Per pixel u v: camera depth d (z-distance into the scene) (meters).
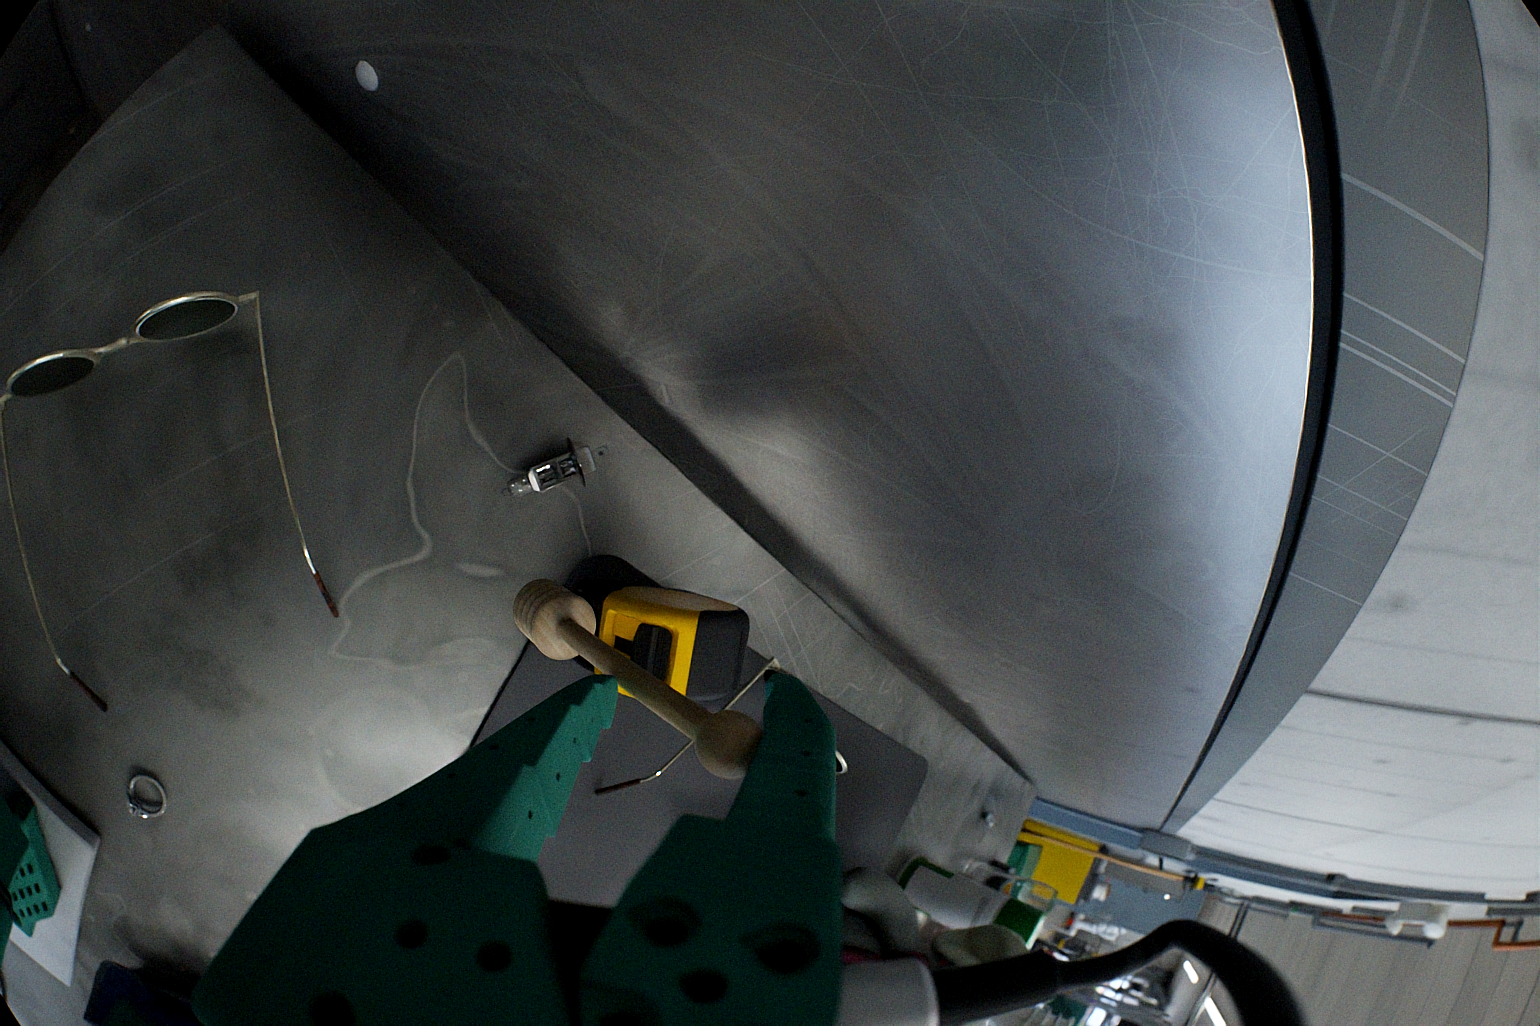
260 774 0.141
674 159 0.118
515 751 0.075
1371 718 0.148
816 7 0.069
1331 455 0.084
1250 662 0.181
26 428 0.053
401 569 0.190
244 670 0.140
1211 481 0.120
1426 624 0.091
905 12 0.064
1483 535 0.057
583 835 0.256
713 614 0.221
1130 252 0.084
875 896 0.358
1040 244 0.095
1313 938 2.426
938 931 0.677
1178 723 0.284
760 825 0.063
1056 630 0.258
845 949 0.333
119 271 0.079
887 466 0.206
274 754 0.147
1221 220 0.066
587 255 0.172
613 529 0.262
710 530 0.304
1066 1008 7.607
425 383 0.190
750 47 0.082
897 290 0.127
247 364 0.133
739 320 0.169
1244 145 0.051
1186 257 0.077
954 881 0.498
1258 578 0.137
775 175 0.111
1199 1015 4.080
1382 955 1.160
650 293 0.177
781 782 0.072
